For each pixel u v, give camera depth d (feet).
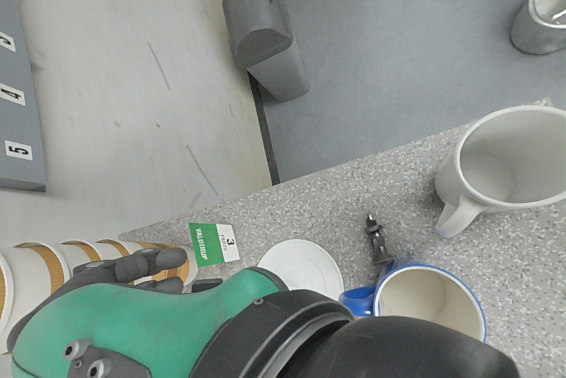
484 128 0.744
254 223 1.196
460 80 3.765
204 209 1.289
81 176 1.443
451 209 0.885
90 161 1.509
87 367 0.317
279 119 4.596
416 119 3.882
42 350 0.359
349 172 1.085
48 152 1.347
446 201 0.909
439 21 3.949
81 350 0.321
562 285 0.847
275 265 1.131
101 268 0.603
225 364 0.208
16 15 1.344
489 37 3.725
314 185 1.126
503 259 0.893
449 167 0.736
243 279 0.303
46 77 1.457
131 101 1.906
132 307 0.350
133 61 2.049
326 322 0.240
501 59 3.649
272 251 1.143
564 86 3.418
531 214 0.886
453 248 0.939
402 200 1.009
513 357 0.863
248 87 4.343
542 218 0.877
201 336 0.272
